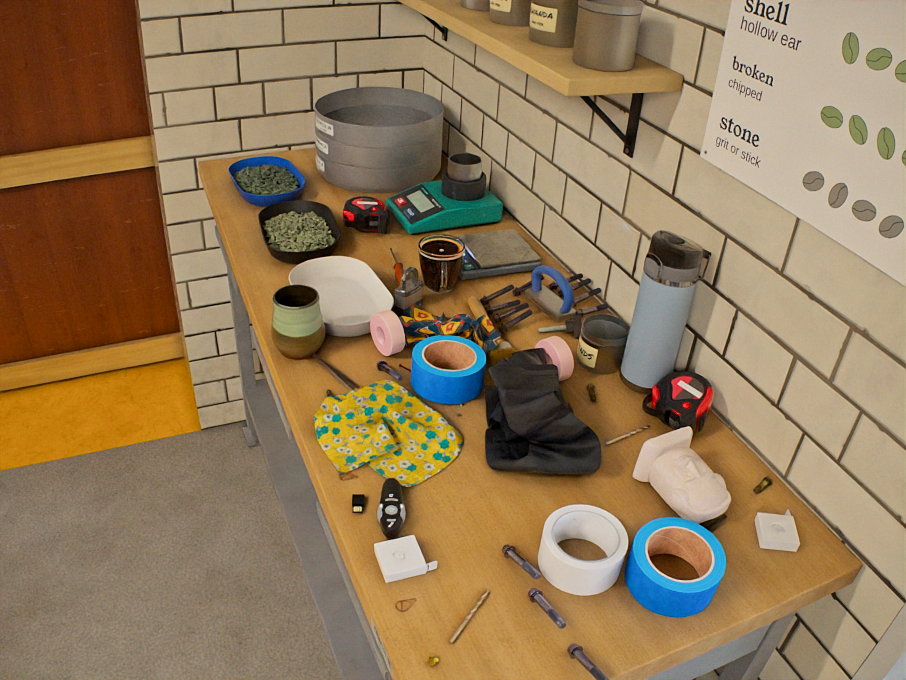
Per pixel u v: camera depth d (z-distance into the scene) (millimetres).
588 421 1134
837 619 981
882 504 885
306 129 1971
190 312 2130
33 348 2424
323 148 1745
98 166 2174
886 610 898
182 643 1741
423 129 1705
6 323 2339
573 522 930
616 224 1327
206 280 2096
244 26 1764
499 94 1635
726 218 1067
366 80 1960
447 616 845
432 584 880
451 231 1614
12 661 1650
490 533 949
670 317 1099
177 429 2360
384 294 1348
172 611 1813
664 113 1147
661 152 1173
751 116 971
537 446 1039
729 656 993
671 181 1165
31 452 2228
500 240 1531
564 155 1441
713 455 1082
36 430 2309
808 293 949
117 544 1970
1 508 2035
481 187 1622
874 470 891
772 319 1018
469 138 1819
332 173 1756
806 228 931
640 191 1244
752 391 1081
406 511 973
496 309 1353
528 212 1618
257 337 1328
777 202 960
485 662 797
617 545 877
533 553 925
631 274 1314
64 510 2051
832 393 938
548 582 889
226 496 2143
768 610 862
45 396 2447
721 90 1012
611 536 909
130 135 2187
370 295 1384
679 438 1002
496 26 1263
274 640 1770
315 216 1603
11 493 2084
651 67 1102
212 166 1849
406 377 1200
